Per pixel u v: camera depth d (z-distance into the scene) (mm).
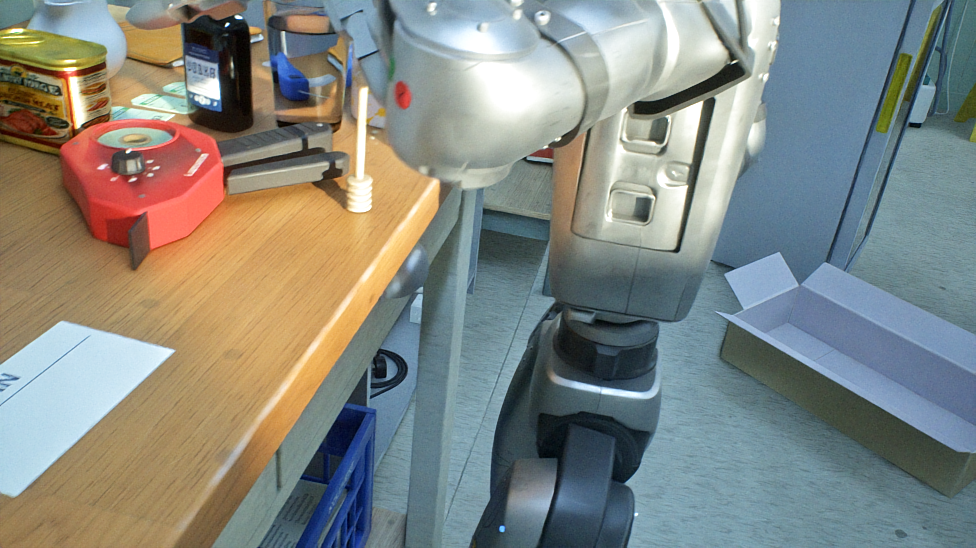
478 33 361
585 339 756
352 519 1270
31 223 627
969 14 4113
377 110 846
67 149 663
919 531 1733
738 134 593
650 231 634
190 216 626
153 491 414
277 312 557
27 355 493
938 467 1828
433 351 1181
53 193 670
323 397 677
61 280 565
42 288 555
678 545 1640
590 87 390
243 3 568
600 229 640
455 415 1910
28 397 462
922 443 1842
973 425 2049
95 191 607
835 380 1871
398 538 1379
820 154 2351
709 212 621
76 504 403
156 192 614
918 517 1768
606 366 753
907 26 2128
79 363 491
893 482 1854
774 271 2300
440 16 367
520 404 938
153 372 492
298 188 719
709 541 1656
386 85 500
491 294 2372
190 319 541
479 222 2256
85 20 844
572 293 699
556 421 773
